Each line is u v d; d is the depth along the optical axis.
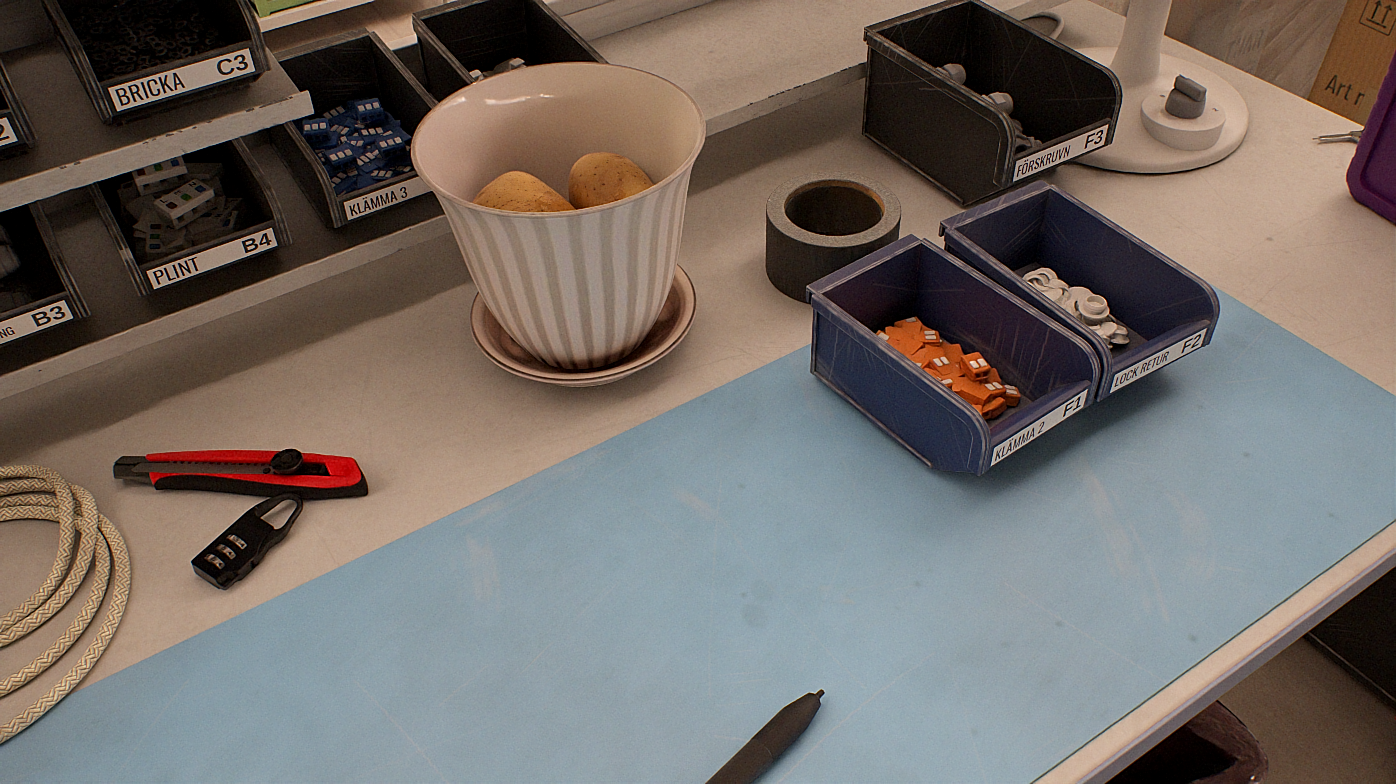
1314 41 1.632
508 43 0.995
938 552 0.707
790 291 0.890
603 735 0.623
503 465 0.774
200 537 0.737
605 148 0.844
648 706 0.635
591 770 0.608
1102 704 0.627
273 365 0.856
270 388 0.838
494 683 0.649
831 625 0.670
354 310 0.901
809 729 0.622
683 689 0.642
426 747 0.621
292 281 0.827
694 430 0.790
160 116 0.756
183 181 0.856
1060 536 0.713
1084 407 0.746
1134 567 0.694
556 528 0.730
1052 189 0.854
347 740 0.626
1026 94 1.012
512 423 0.803
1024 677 0.641
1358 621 1.660
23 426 0.817
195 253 0.775
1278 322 0.856
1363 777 1.603
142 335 0.786
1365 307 0.865
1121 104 0.932
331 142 0.897
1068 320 0.745
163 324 0.790
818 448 0.774
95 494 0.767
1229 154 1.023
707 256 0.938
